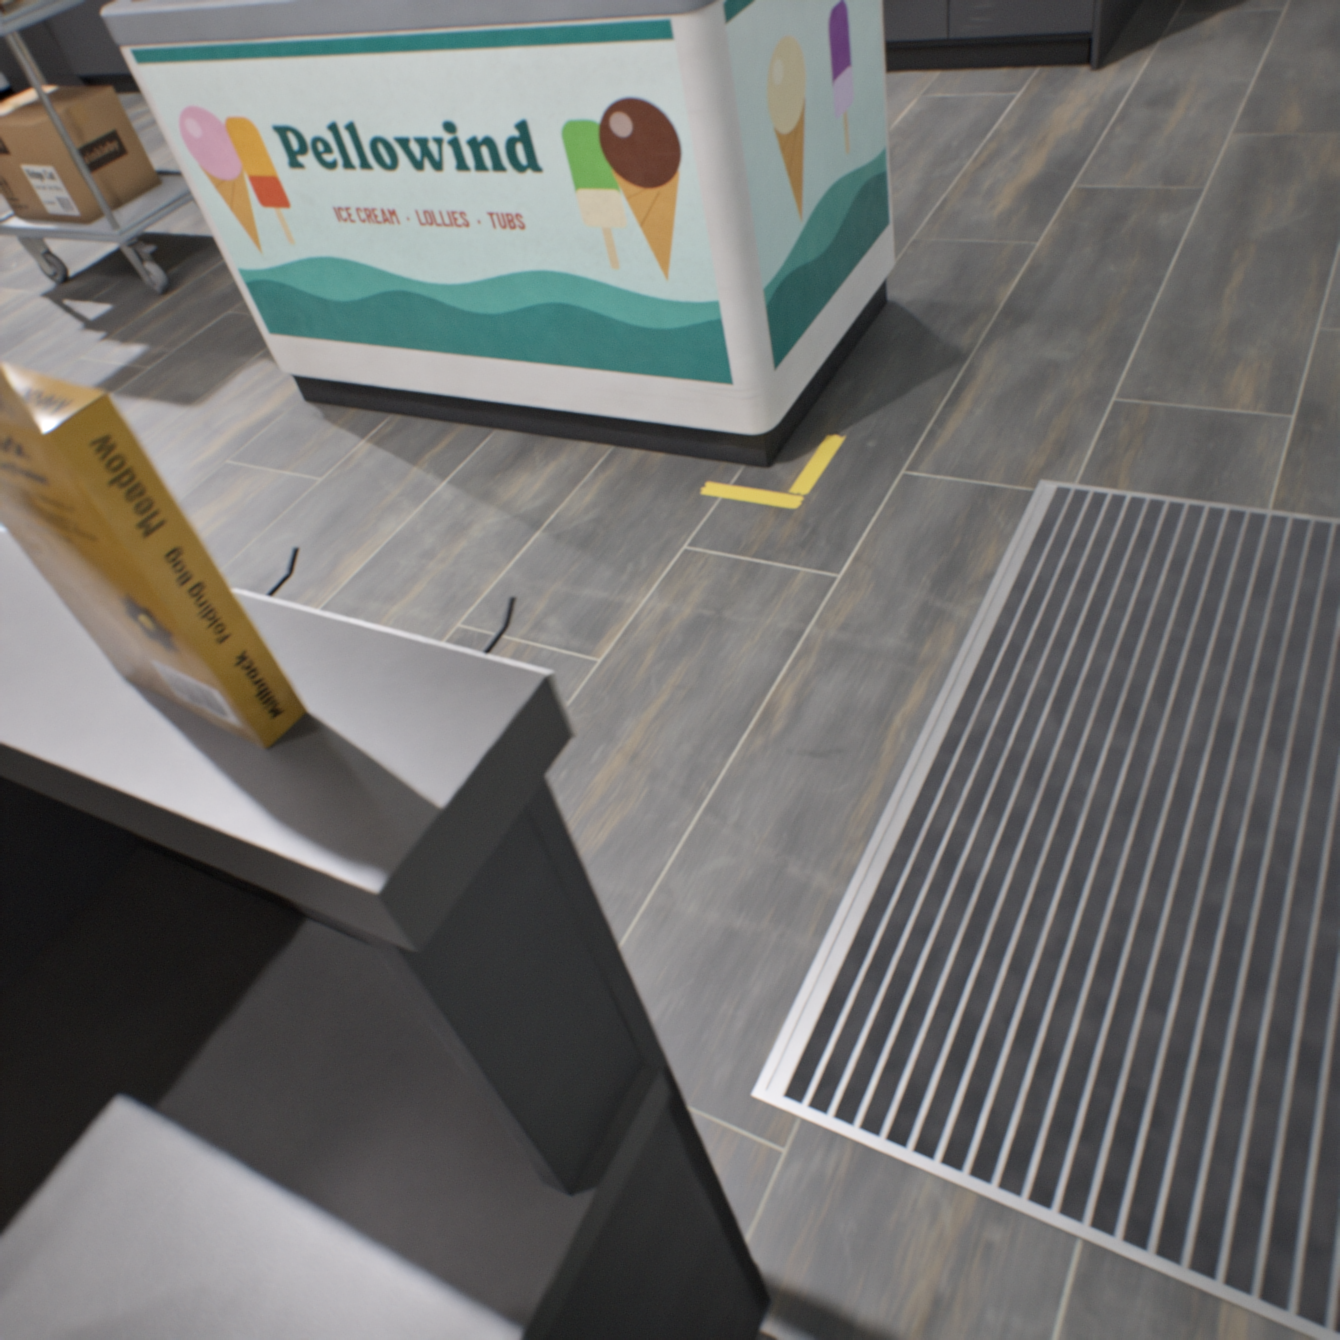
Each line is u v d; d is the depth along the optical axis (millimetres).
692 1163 746
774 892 1436
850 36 1953
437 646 465
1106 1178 1122
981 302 2400
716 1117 1241
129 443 357
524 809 469
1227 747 1464
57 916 787
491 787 424
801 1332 1077
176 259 3506
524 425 2345
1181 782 1438
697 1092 1266
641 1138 628
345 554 2166
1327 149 2602
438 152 1913
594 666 1806
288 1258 597
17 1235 635
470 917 451
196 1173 641
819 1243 1130
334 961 728
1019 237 2577
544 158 1820
